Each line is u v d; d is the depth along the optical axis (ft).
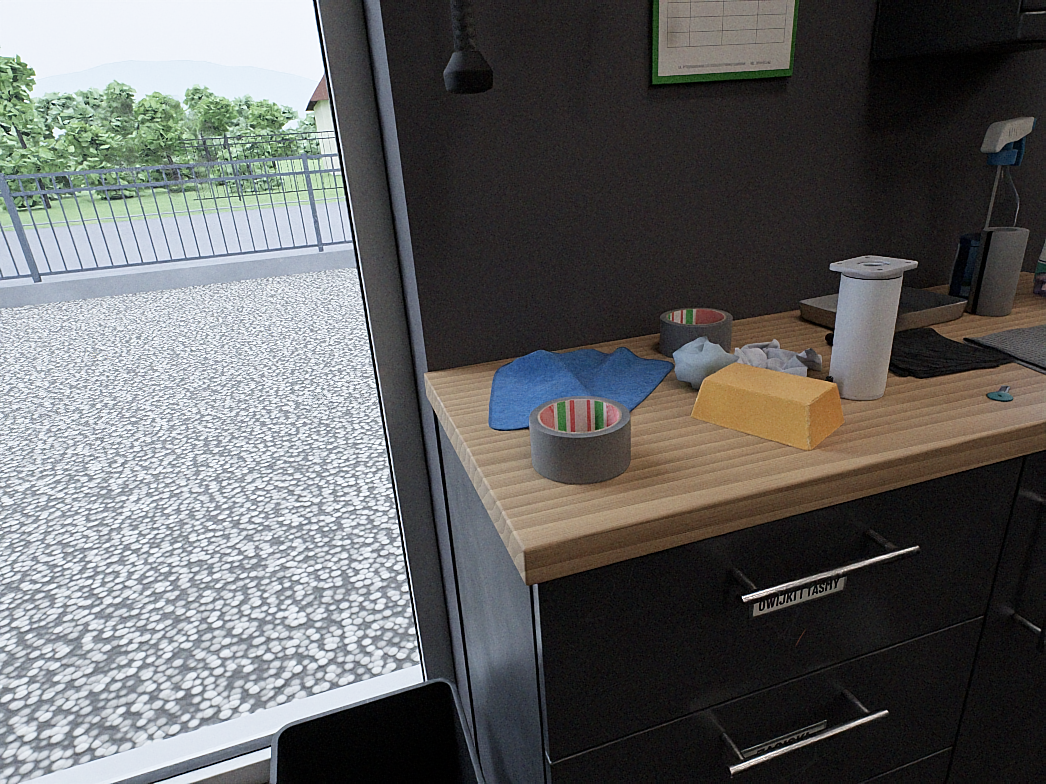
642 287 3.298
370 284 3.388
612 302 3.273
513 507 1.933
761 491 1.936
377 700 3.376
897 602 2.393
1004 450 2.218
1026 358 2.705
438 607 4.220
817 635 2.315
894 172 3.537
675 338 2.981
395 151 2.828
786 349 3.047
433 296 2.978
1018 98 3.625
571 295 3.190
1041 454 2.357
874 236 3.642
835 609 2.297
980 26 2.729
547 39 2.757
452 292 2.999
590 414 2.247
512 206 2.950
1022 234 3.131
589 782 2.201
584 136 2.945
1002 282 3.219
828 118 3.300
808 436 2.130
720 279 3.425
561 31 2.764
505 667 2.565
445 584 4.043
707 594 2.073
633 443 2.265
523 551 1.743
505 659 2.533
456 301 3.020
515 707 2.507
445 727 3.546
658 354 3.099
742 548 2.051
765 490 1.940
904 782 2.838
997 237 3.167
